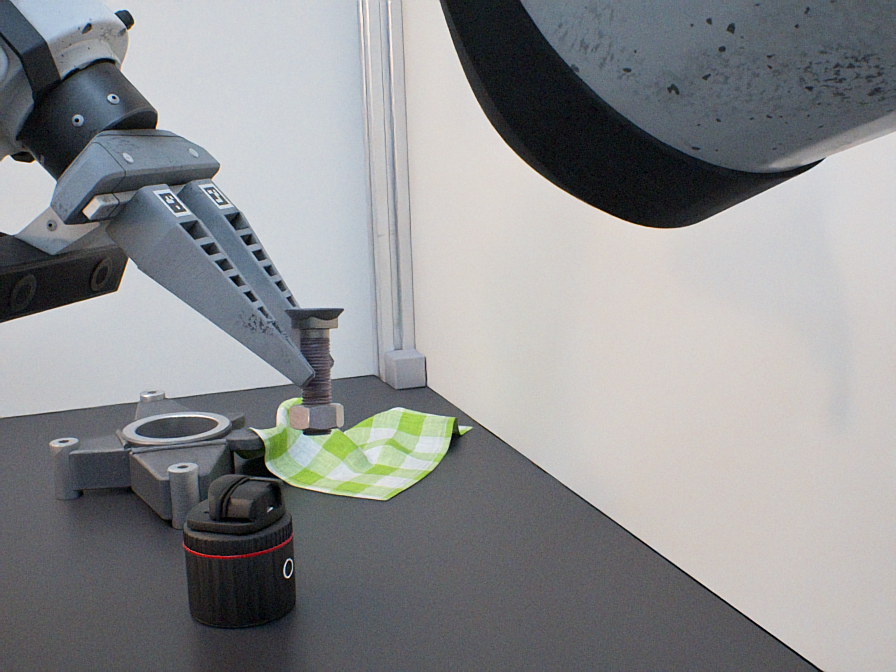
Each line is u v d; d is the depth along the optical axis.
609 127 0.269
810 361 0.734
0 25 0.544
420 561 0.937
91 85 0.569
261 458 1.190
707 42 0.247
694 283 0.849
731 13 0.240
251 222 1.406
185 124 1.362
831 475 0.726
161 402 1.233
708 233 0.826
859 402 0.695
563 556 0.938
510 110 0.278
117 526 1.027
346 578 0.910
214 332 1.415
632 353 0.946
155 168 0.571
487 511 1.035
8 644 0.822
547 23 0.265
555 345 1.079
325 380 0.579
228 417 1.174
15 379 1.351
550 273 1.074
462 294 1.289
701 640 0.799
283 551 0.844
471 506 1.047
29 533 1.017
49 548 0.984
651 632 0.812
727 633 0.807
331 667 0.778
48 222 0.590
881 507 0.686
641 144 0.270
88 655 0.804
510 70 0.273
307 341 0.577
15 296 0.570
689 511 0.888
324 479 1.121
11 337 1.341
